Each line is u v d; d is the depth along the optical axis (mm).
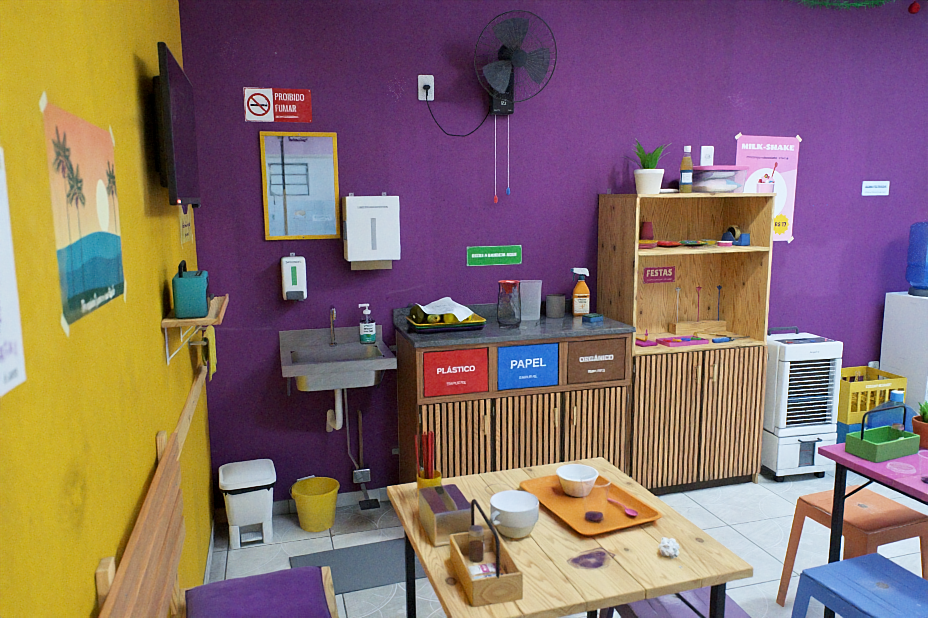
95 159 1345
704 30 3727
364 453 3553
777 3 3825
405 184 3403
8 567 815
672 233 3848
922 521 2454
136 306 1685
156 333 1956
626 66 3633
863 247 4244
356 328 3431
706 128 3819
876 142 4153
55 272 1058
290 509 3482
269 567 2980
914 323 4097
